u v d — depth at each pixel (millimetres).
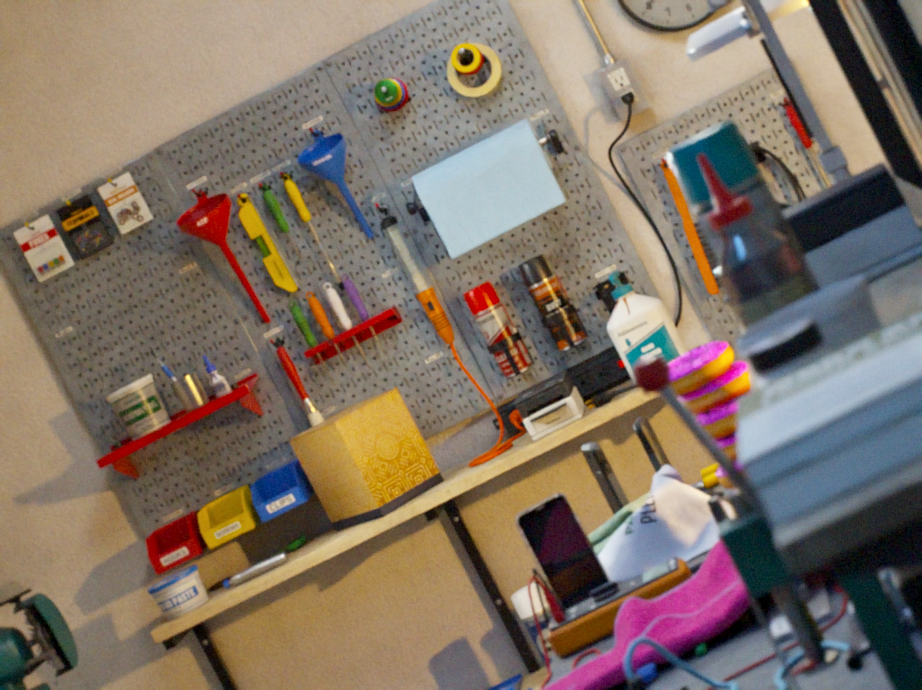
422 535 5585
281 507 5436
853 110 5413
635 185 5468
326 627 5625
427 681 5618
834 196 2416
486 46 5410
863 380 1548
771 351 1772
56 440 5632
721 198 2041
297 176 5508
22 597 5676
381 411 5335
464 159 5331
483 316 5431
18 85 5558
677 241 5473
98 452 5627
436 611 5600
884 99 2970
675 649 2693
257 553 5620
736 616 2689
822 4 2965
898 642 1941
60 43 5541
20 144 5571
